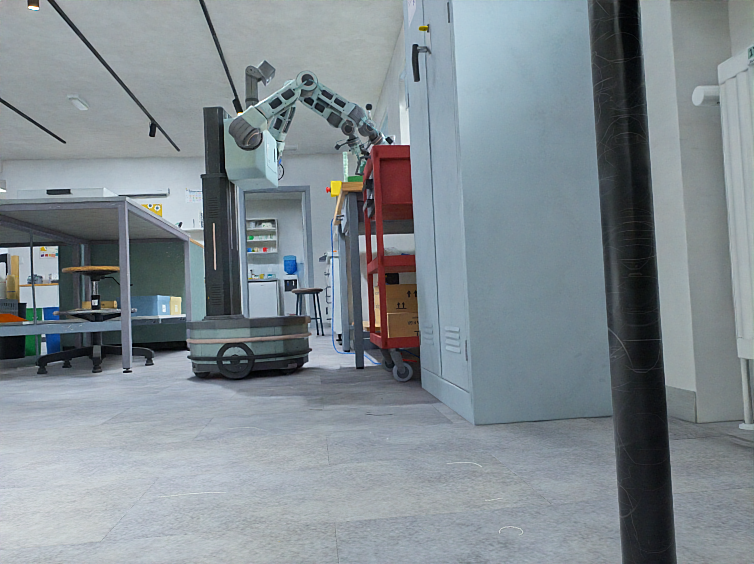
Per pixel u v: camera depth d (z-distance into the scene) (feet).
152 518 2.894
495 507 2.826
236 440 4.557
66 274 15.773
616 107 1.377
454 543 2.427
